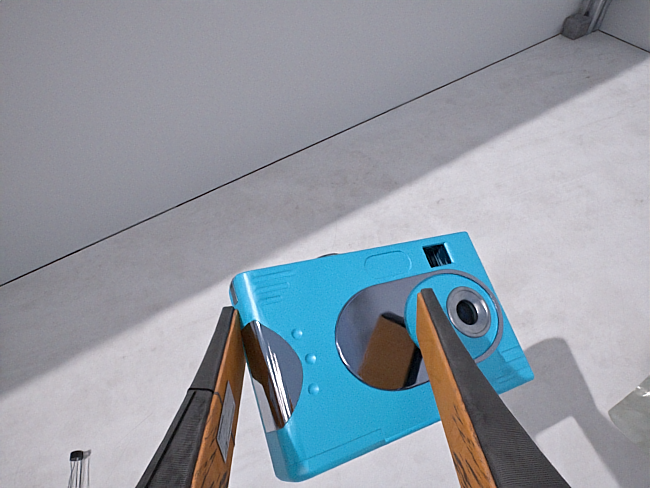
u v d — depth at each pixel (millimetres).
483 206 488
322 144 568
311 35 459
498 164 528
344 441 115
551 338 388
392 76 565
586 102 595
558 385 362
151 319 420
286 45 451
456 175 520
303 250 463
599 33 704
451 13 548
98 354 400
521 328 395
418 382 130
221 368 108
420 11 519
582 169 516
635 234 454
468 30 586
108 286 447
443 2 529
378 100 581
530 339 388
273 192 518
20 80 343
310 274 133
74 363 396
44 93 358
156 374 386
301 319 126
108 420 363
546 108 591
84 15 338
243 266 454
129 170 447
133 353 399
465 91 624
